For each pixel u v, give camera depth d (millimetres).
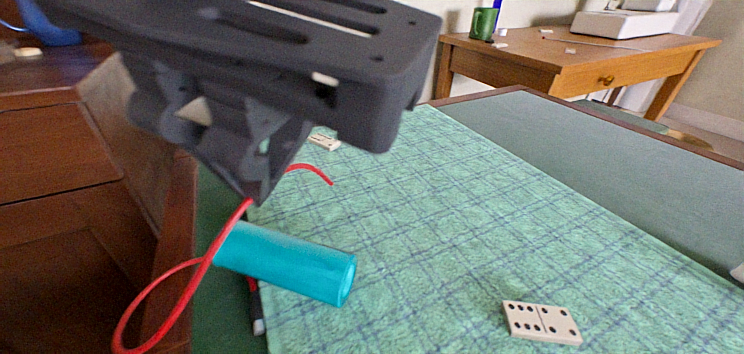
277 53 59
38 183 391
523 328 195
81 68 412
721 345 195
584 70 736
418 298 221
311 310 212
